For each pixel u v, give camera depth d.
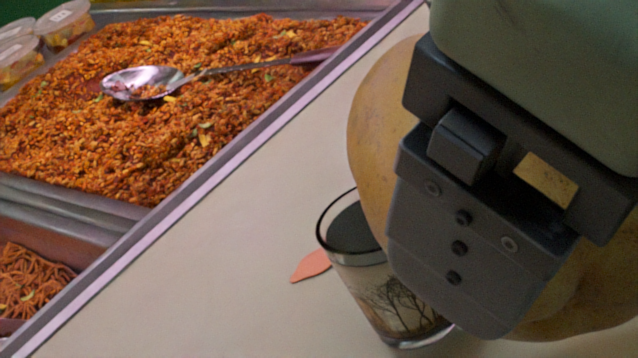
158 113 0.844
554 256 0.187
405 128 0.260
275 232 0.493
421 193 0.204
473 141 0.187
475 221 0.197
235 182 0.552
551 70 0.163
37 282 0.783
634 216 0.237
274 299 0.445
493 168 0.197
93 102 0.992
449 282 0.221
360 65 0.623
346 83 0.608
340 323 0.414
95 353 0.459
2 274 0.821
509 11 0.160
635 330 0.348
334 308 0.424
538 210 0.192
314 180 0.522
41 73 1.120
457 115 0.190
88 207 0.781
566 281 0.240
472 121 0.189
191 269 0.492
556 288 0.240
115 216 0.739
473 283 0.217
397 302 0.364
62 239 0.763
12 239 0.841
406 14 0.665
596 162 0.174
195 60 0.939
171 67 0.936
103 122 0.886
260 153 0.570
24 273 0.810
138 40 1.080
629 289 0.241
